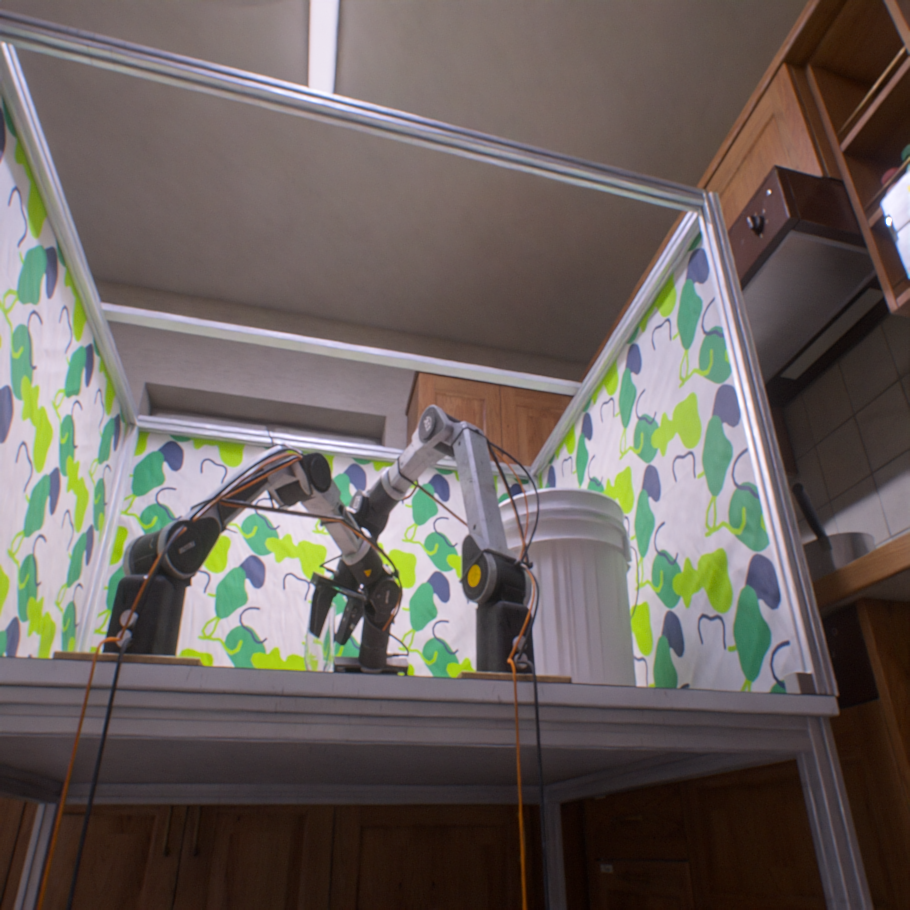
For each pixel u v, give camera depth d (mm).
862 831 966
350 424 3033
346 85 2167
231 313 2981
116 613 723
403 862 1745
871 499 1661
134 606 694
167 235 2677
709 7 1985
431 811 1813
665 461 1373
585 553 1149
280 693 699
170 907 1573
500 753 1157
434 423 1066
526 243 2745
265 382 2884
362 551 1122
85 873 1557
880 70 1666
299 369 2956
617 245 2762
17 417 1207
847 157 1516
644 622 1401
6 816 1561
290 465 1004
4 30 975
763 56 2111
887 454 1625
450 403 2692
